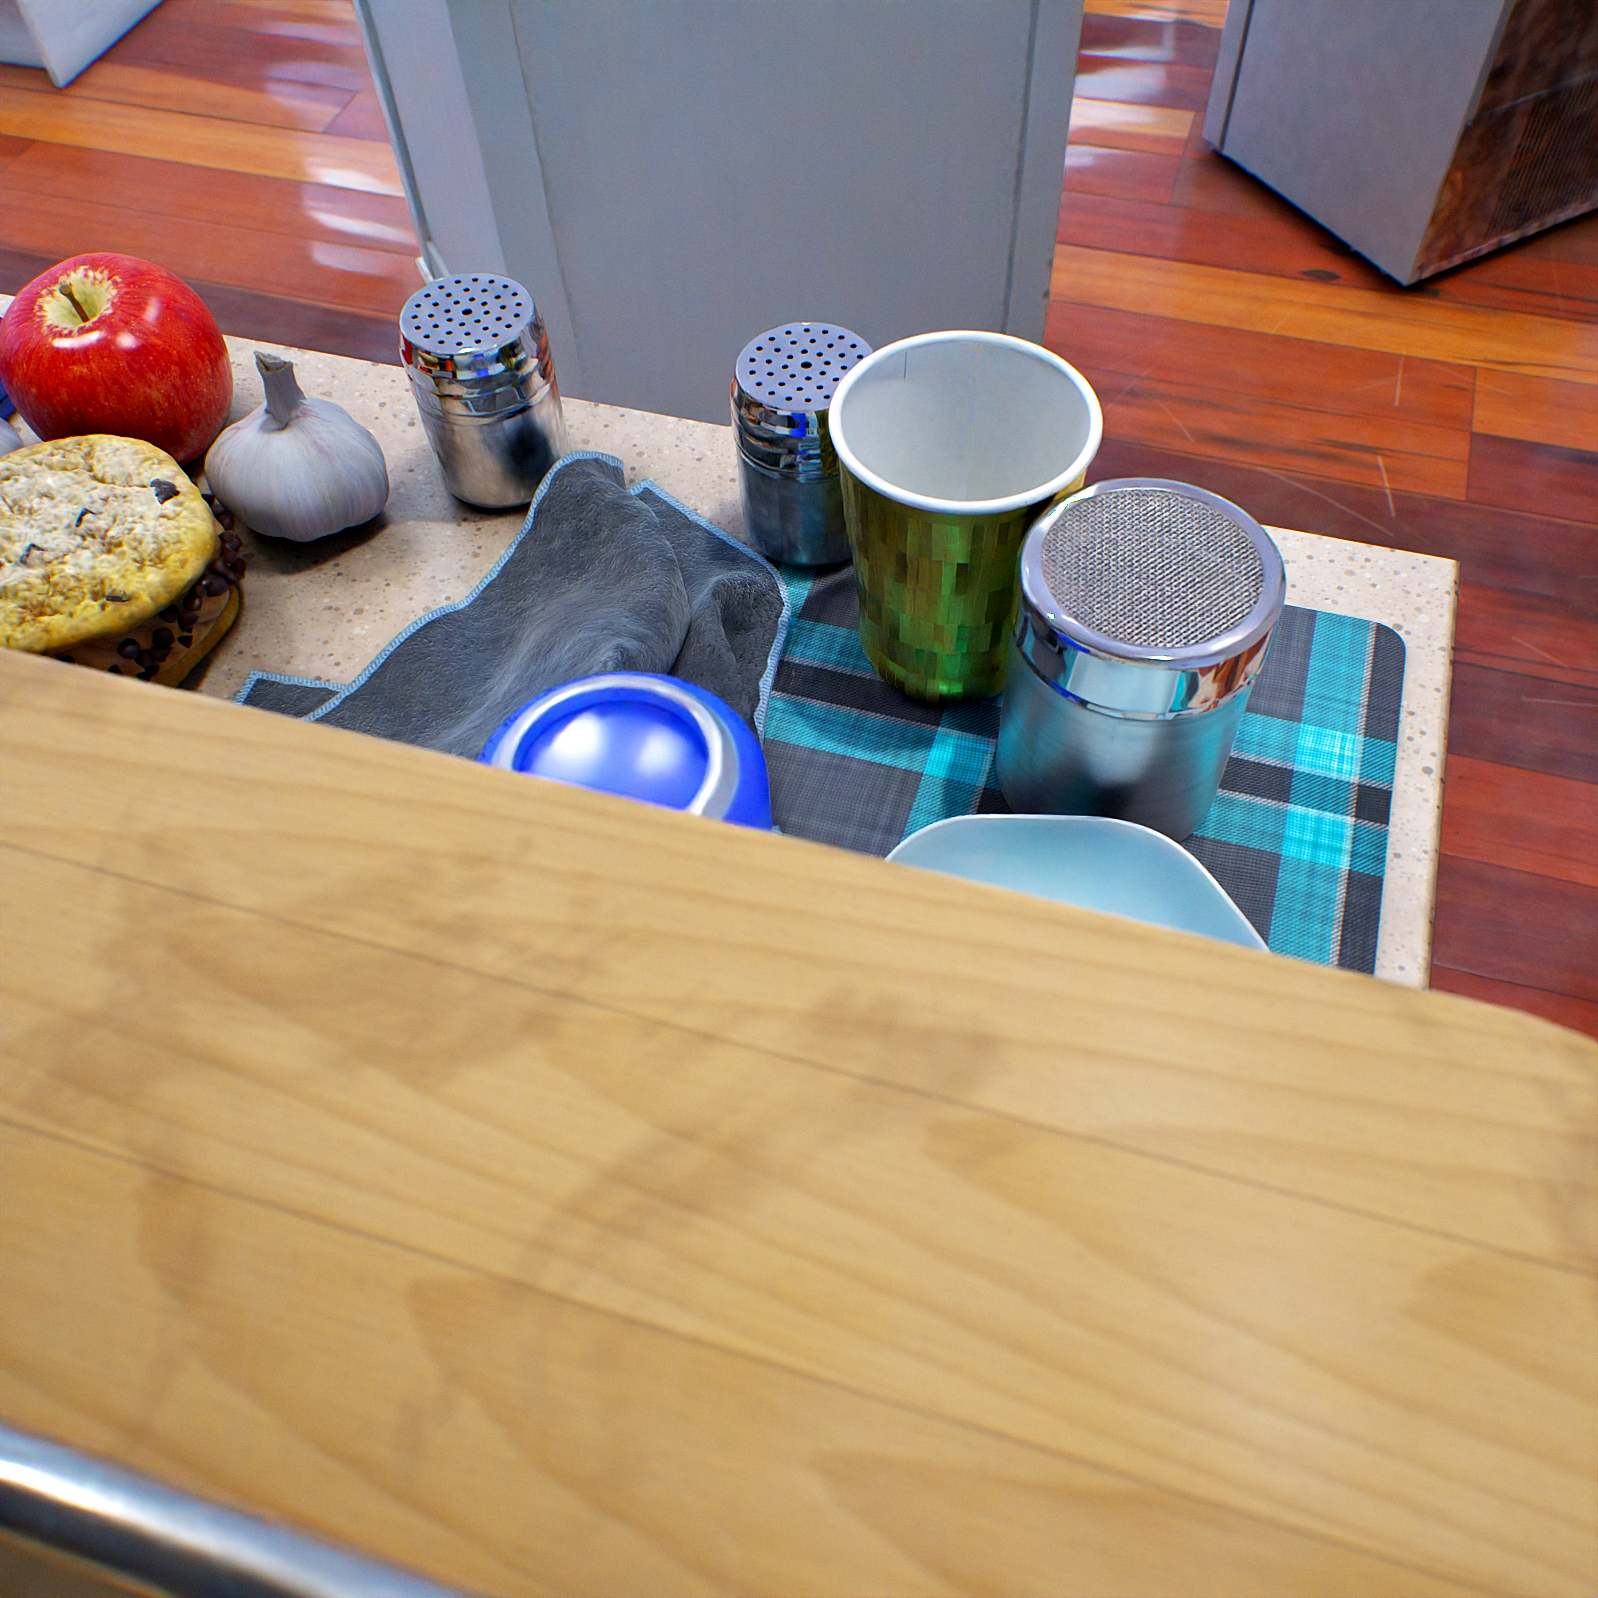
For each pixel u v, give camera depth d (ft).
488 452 1.676
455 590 1.690
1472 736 5.206
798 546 1.637
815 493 1.571
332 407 1.697
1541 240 6.907
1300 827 1.452
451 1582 0.456
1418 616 1.619
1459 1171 0.629
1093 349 6.540
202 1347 0.603
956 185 5.267
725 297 5.205
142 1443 0.582
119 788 0.775
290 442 1.637
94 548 1.533
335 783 0.772
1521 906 4.791
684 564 1.693
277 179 7.559
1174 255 6.930
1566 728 5.213
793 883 0.726
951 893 0.720
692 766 1.043
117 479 1.597
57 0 7.980
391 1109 0.662
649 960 0.703
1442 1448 0.565
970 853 1.358
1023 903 0.715
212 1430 0.584
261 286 7.018
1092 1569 0.545
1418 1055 0.662
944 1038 0.674
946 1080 0.662
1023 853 1.363
